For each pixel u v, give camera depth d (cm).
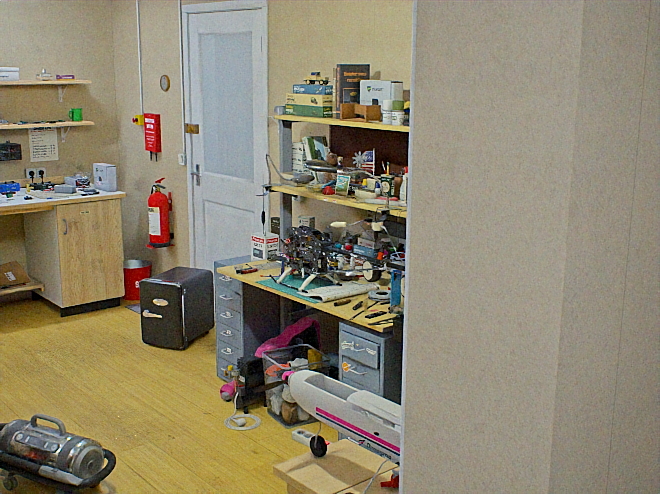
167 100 576.7
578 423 82.5
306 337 438.3
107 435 395.6
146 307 510.9
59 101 607.9
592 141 75.3
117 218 581.7
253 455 376.9
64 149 618.4
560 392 79.3
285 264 409.1
